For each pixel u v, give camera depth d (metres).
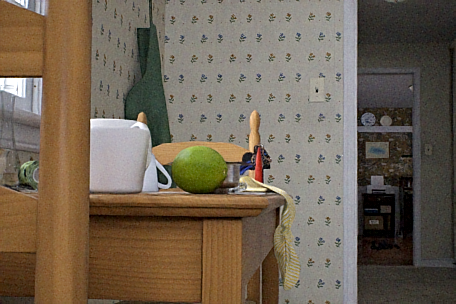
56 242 0.414
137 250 0.673
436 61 6.715
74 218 0.419
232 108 2.981
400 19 5.859
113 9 2.247
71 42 0.423
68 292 0.414
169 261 0.669
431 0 5.277
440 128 6.672
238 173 0.831
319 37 2.949
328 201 2.904
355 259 2.867
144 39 2.549
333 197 2.902
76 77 0.424
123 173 0.707
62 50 0.422
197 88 3.006
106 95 2.174
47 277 0.414
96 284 0.677
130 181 0.713
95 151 0.701
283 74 2.960
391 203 11.293
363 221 11.335
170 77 3.025
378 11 5.610
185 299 0.664
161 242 0.671
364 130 11.789
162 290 0.668
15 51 0.436
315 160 2.921
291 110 2.947
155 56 2.533
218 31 3.009
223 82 2.993
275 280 1.458
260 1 2.992
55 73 0.421
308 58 2.950
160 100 2.508
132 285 0.672
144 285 0.670
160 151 1.822
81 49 0.427
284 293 2.905
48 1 0.428
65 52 0.422
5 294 0.688
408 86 9.475
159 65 2.544
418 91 6.705
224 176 0.727
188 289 0.664
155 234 0.672
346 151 2.889
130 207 0.645
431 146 6.669
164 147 1.821
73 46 0.424
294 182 2.927
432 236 6.623
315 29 2.954
